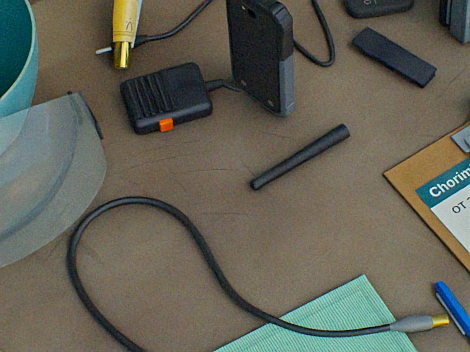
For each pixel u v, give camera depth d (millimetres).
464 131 1129
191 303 1060
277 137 1143
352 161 1126
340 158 1129
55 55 1203
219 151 1138
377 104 1157
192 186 1120
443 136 1134
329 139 1126
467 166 1113
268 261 1078
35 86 1185
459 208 1091
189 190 1118
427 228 1088
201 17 1219
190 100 1147
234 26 1100
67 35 1215
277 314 1051
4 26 1133
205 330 1046
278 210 1103
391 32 1200
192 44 1202
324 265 1073
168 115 1141
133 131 1153
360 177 1117
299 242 1086
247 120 1154
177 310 1057
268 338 1034
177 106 1144
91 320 1056
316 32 1204
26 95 1057
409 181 1108
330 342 1030
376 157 1127
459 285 1058
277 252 1082
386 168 1121
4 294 1072
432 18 1207
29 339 1049
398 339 1029
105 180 1127
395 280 1063
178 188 1119
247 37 1096
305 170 1124
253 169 1126
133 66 1192
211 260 1072
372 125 1145
